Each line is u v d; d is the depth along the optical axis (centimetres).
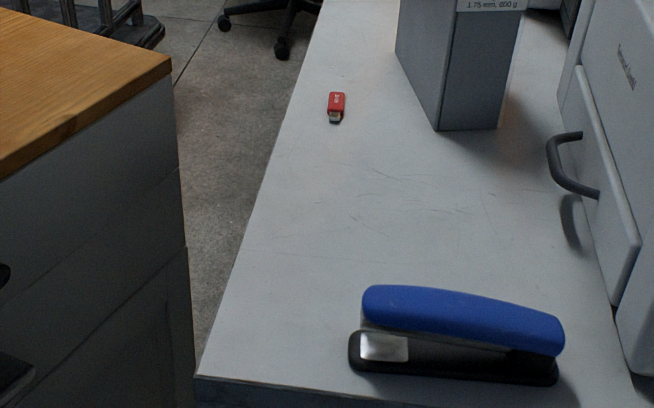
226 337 56.4
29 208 72.6
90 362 89.5
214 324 57.4
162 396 110.1
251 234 66.4
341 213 69.6
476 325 51.4
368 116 84.4
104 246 85.2
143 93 83.4
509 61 78.6
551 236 68.4
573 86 78.8
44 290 78.2
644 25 60.3
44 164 72.6
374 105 86.5
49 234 76.2
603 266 61.6
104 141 79.6
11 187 69.7
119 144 82.1
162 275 98.3
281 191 71.9
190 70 255.3
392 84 90.9
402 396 52.8
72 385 87.6
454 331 51.5
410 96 88.7
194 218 190.1
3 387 71.3
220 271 174.5
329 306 59.6
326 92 88.5
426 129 82.7
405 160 77.4
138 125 84.2
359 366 54.0
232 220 190.2
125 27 209.6
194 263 176.3
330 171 75.1
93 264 84.4
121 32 206.9
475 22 75.4
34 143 70.7
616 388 54.6
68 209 77.7
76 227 79.7
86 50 85.9
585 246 67.5
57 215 76.5
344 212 69.7
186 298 106.3
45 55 84.3
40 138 71.2
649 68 57.8
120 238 87.5
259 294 60.3
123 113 81.1
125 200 86.2
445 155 78.6
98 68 82.6
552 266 65.0
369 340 55.6
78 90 78.4
